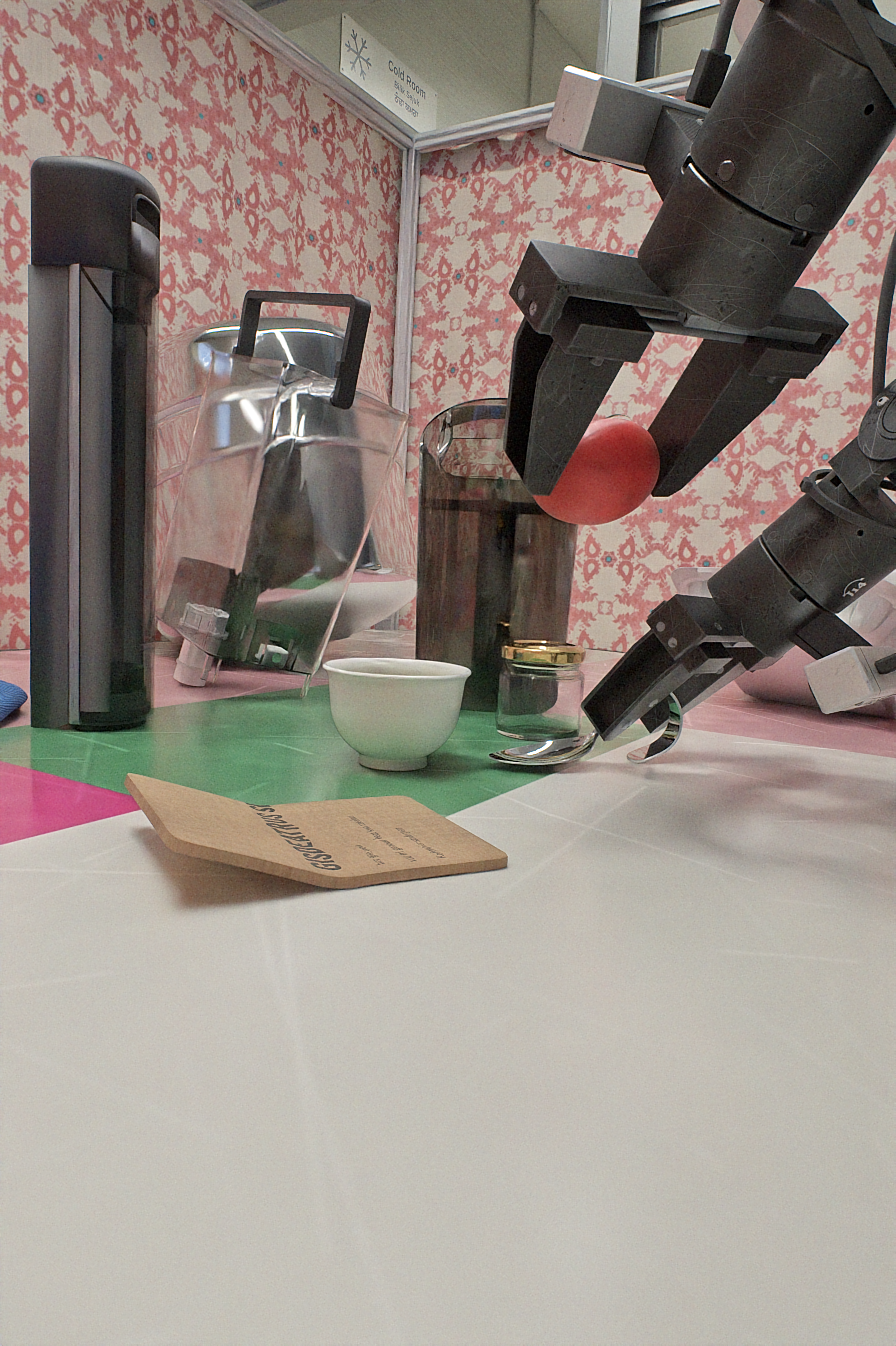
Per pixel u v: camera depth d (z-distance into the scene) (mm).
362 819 372
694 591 766
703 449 408
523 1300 139
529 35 3415
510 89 3346
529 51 3429
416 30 2838
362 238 1304
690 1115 188
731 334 363
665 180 342
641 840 380
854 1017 235
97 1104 181
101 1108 180
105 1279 138
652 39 1481
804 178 291
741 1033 223
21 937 255
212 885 303
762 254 309
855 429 1083
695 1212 160
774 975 257
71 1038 205
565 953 264
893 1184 170
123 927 266
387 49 2731
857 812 446
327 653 1038
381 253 1349
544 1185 165
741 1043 219
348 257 1277
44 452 519
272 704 669
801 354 370
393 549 868
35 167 497
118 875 307
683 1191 165
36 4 862
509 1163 170
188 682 726
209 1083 190
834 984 254
